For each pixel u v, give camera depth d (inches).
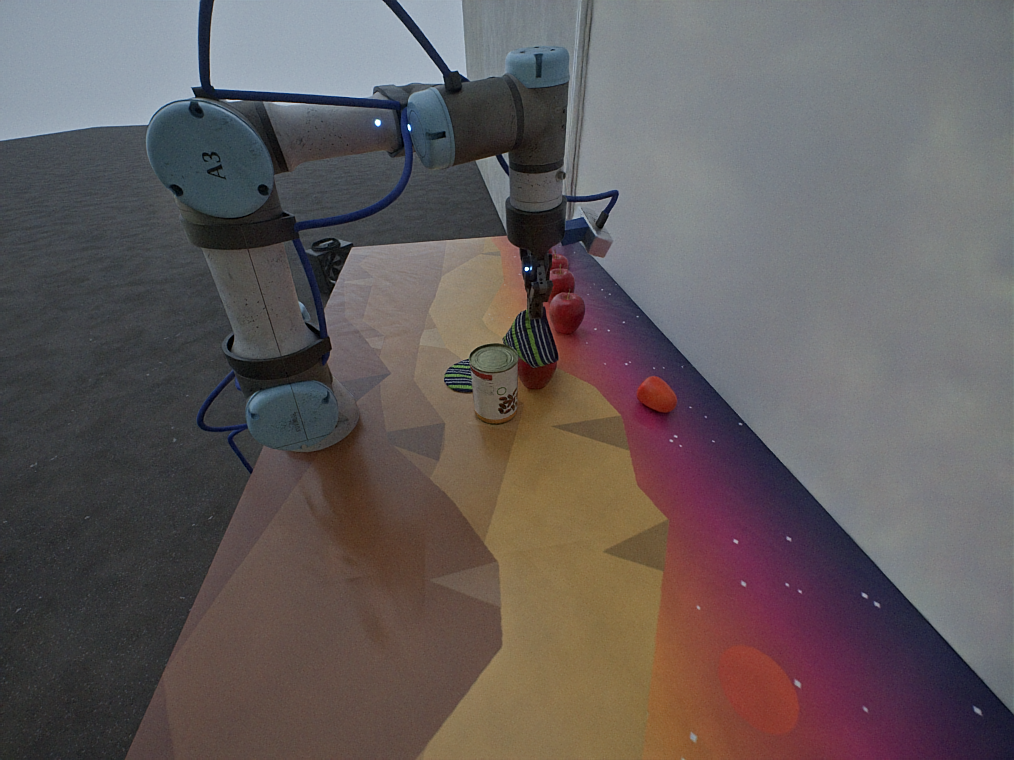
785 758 12.20
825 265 17.54
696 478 20.61
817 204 17.58
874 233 15.38
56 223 174.08
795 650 14.45
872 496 16.64
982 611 13.38
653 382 23.90
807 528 18.23
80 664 40.66
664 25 27.16
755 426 22.94
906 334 14.69
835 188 16.70
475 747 12.58
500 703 13.45
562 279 33.99
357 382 27.88
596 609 15.72
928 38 13.06
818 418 18.77
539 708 13.31
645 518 18.85
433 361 29.70
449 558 17.53
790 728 12.75
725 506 19.26
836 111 16.29
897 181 14.41
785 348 20.20
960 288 12.97
